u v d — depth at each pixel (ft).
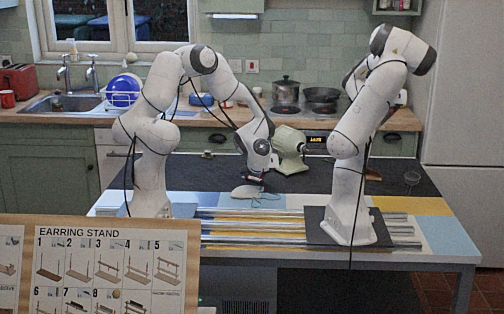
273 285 7.705
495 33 8.430
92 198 10.102
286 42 10.705
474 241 9.829
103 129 9.515
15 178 10.047
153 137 5.570
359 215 5.769
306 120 9.291
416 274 10.041
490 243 9.830
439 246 5.917
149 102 5.738
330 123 9.199
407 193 7.249
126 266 4.564
